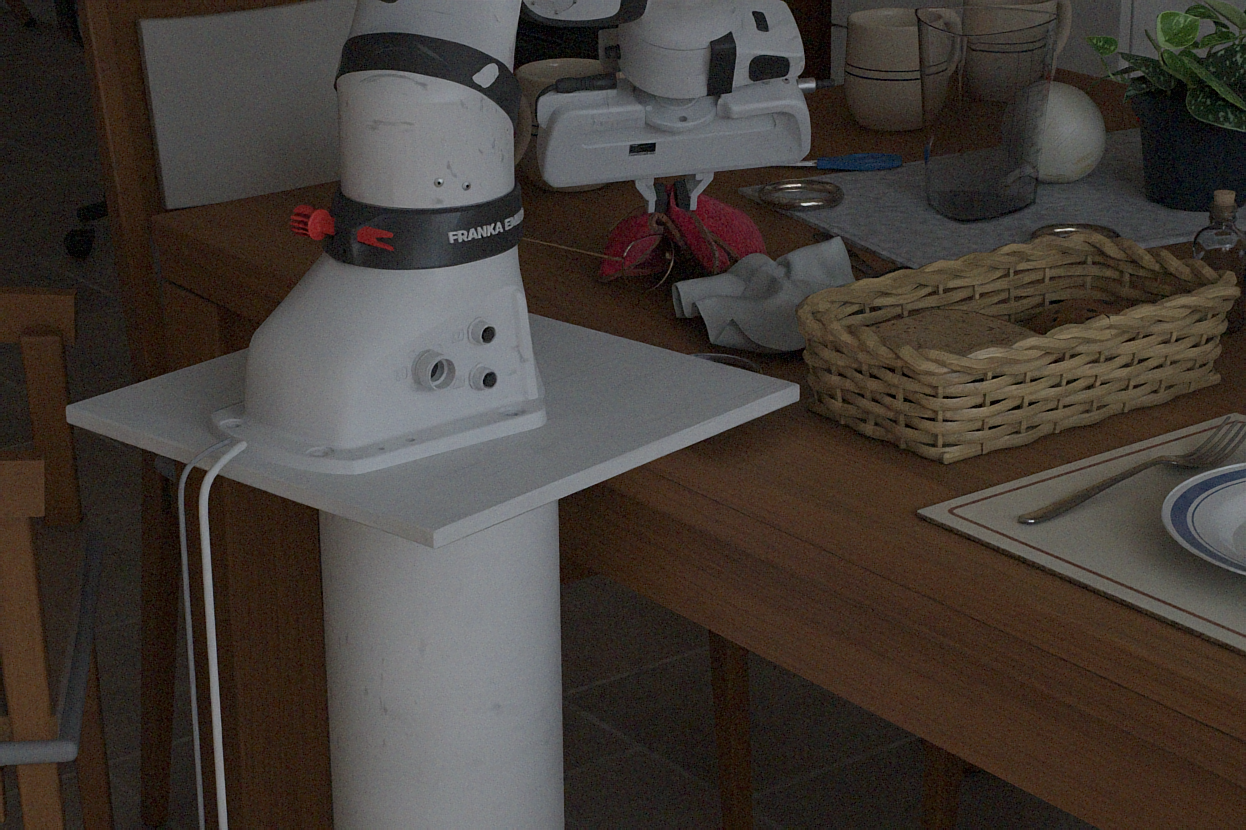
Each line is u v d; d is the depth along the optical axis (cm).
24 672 216.0
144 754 295.3
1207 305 190.4
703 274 221.8
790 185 243.1
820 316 186.9
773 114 209.1
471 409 180.6
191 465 174.3
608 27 429.2
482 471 173.7
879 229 231.7
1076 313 194.9
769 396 186.3
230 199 283.1
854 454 183.9
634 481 190.9
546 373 191.0
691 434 180.8
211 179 281.2
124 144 272.1
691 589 190.9
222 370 192.3
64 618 234.8
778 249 228.0
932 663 172.2
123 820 300.5
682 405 184.7
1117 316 185.7
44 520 254.0
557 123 206.3
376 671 186.3
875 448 184.9
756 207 239.9
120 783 308.8
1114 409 189.6
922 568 168.1
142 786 297.4
